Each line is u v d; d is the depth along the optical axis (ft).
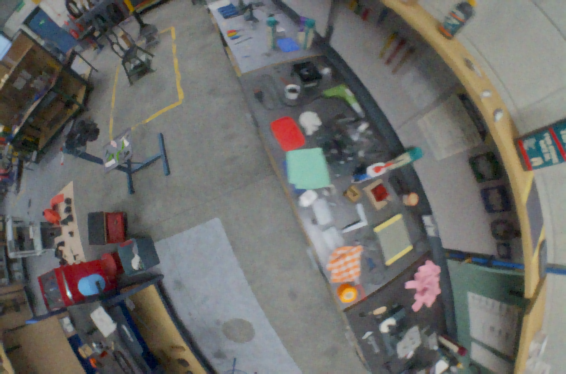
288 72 3.200
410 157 2.195
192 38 7.314
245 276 5.043
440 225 2.156
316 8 2.572
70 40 6.323
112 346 1.683
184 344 3.723
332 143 2.639
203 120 6.132
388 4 0.999
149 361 3.266
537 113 0.488
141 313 3.849
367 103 3.047
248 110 6.255
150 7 8.884
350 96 2.888
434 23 0.943
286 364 4.279
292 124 2.922
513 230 0.884
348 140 2.094
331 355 4.386
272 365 4.254
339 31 2.483
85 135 2.645
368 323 2.234
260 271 5.097
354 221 2.621
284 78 3.159
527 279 0.472
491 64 0.747
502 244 1.030
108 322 1.919
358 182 2.695
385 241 2.512
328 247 2.529
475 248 1.487
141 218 5.266
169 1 8.915
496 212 1.129
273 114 2.969
